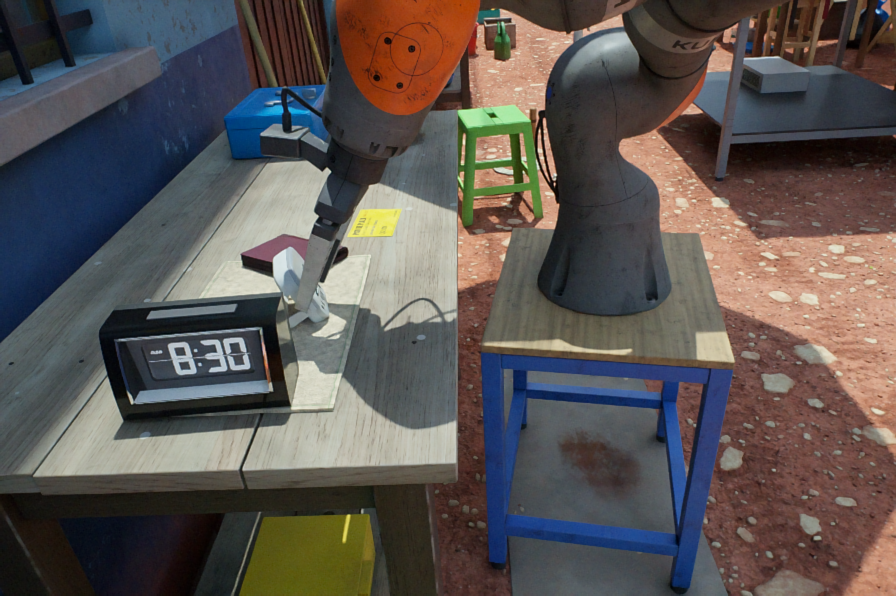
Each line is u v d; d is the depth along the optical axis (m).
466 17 0.583
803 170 3.172
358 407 0.659
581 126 1.003
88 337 0.804
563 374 1.907
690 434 1.672
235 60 1.755
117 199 1.142
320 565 1.020
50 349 0.785
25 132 0.846
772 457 1.591
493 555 1.339
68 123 0.938
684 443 1.645
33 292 0.916
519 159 3.078
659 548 1.236
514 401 1.608
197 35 1.514
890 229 2.590
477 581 1.343
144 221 1.113
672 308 1.138
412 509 0.669
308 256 0.702
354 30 0.585
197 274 0.931
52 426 0.662
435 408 0.650
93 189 1.073
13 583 0.737
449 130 1.465
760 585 1.293
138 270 0.954
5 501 0.682
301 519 1.100
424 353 0.732
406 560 0.709
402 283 0.873
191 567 1.371
